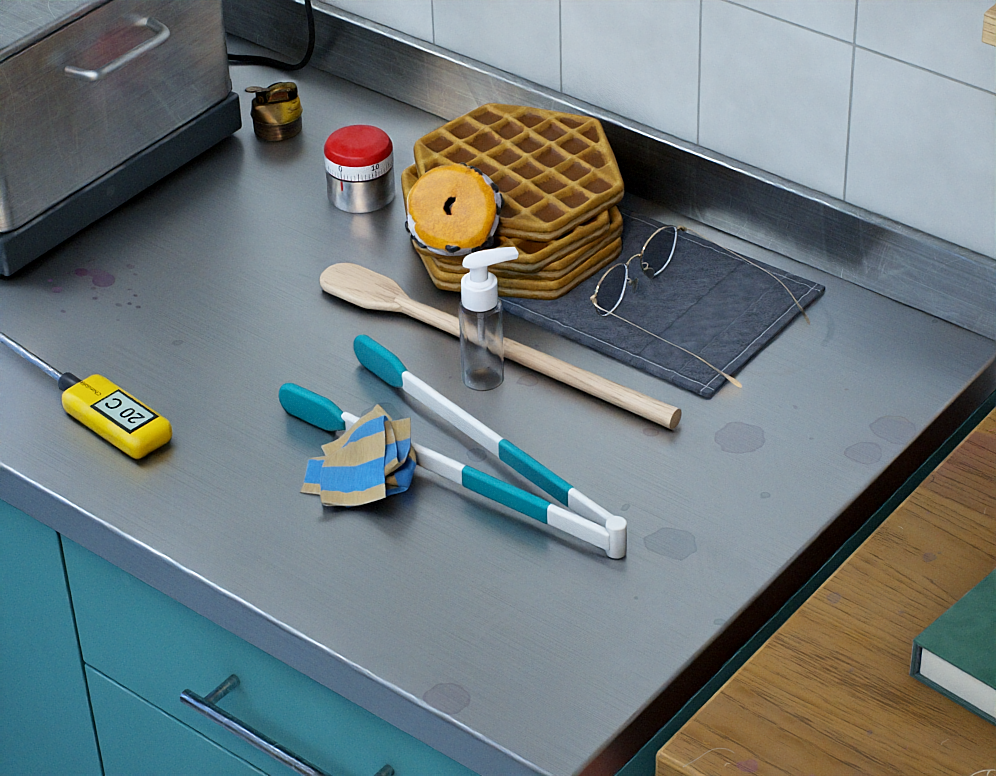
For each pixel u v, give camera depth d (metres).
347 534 1.838
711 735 1.662
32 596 2.068
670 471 1.886
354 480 1.867
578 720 1.677
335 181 2.169
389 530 1.840
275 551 1.825
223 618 1.808
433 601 1.777
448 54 2.263
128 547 1.846
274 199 2.205
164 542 1.836
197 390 1.984
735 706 1.684
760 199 2.095
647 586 1.783
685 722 1.752
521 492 1.833
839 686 1.696
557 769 1.641
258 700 1.908
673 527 1.834
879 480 1.882
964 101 1.917
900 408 1.940
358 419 1.909
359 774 1.866
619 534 1.793
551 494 1.854
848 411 1.939
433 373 1.993
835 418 1.933
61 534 1.979
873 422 1.927
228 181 2.231
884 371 1.979
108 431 1.919
